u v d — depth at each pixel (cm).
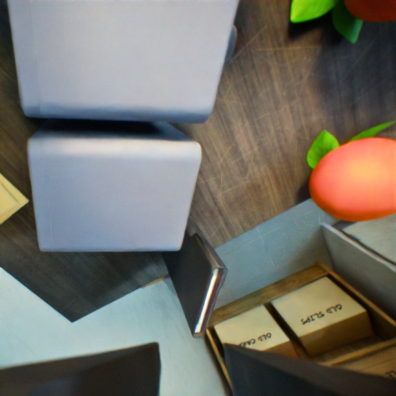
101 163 17.7
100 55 14.4
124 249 21.9
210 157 33.9
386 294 118.3
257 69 28.8
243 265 147.8
